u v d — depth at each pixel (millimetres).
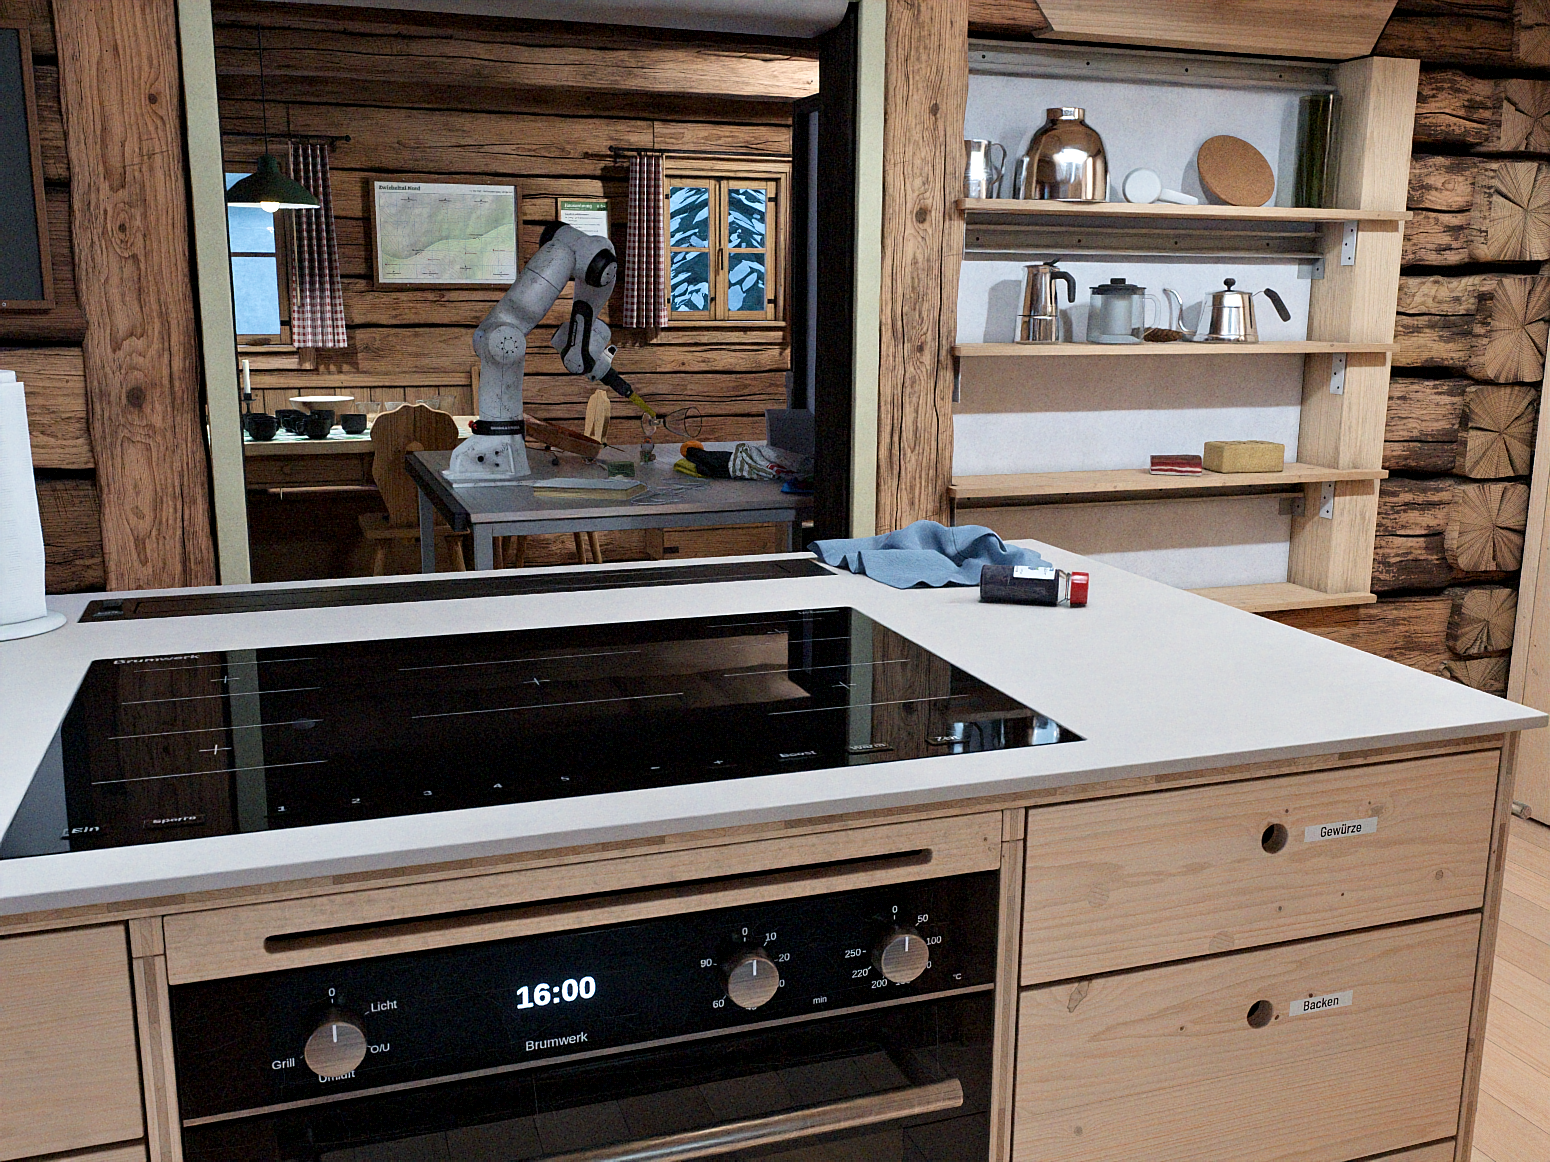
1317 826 1196
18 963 874
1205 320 3094
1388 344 3161
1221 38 2927
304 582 1753
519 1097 1002
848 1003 1077
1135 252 3082
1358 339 3194
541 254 3546
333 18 4162
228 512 2463
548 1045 1002
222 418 2431
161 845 929
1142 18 2859
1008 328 3057
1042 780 1078
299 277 5868
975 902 1098
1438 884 1256
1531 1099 2281
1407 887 1244
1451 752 1232
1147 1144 1203
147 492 2427
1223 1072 1215
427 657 1402
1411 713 1240
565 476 3596
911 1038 1103
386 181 5989
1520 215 3263
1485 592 3441
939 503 2926
